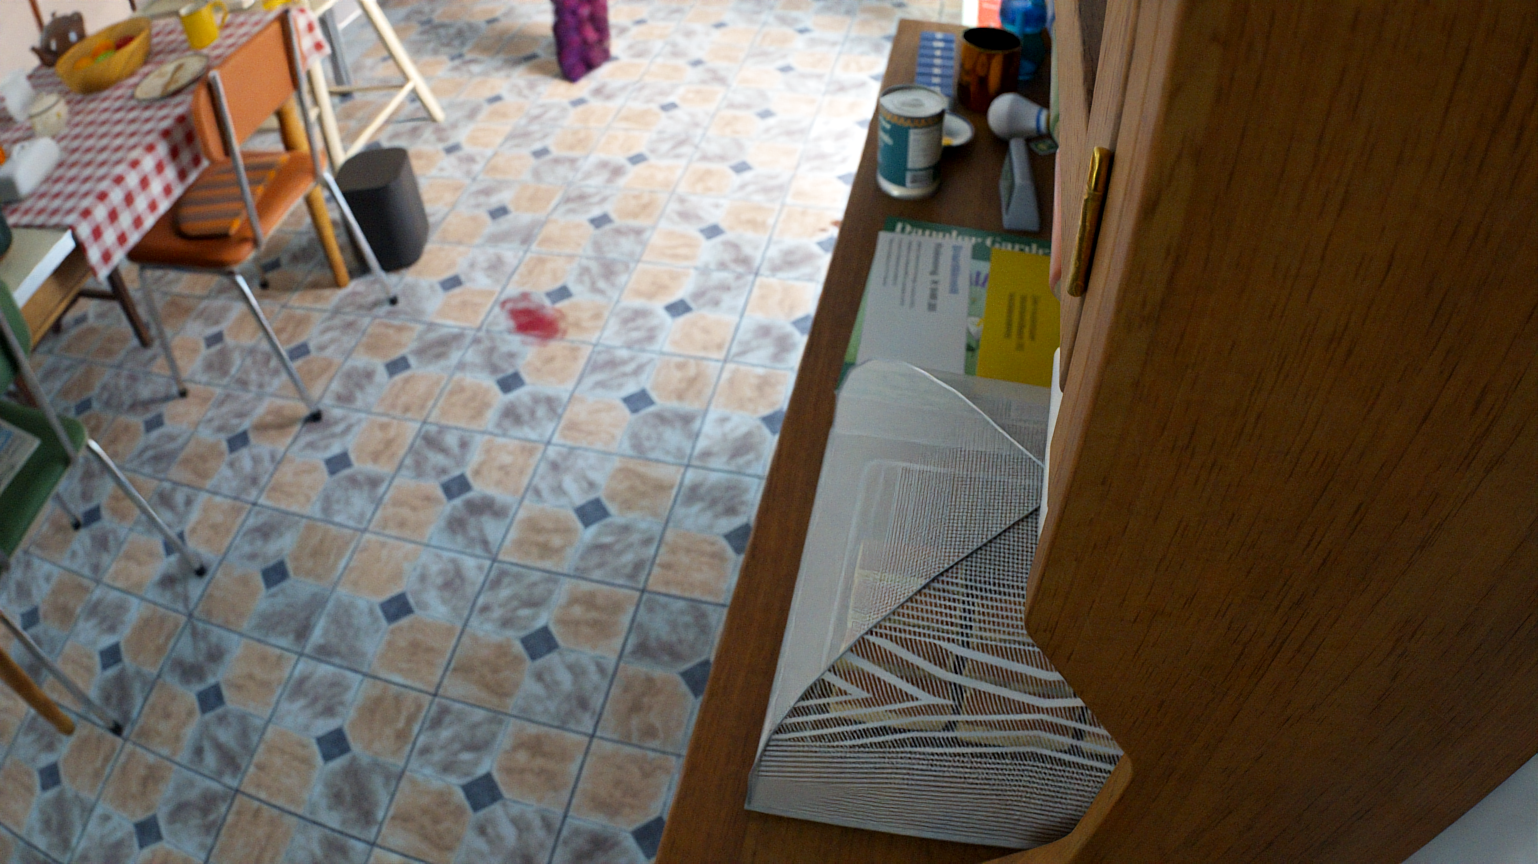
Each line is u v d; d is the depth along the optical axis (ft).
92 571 5.977
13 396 6.399
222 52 5.982
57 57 6.169
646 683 5.483
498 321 7.592
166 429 6.918
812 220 8.334
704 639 5.673
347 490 6.474
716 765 2.227
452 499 6.408
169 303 8.007
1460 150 0.576
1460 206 0.607
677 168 8.942
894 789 2.172
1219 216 0.678
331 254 7.690
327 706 5.349
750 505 6.326
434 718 5.320
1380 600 0.940
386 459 6.658
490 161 9.195
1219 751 1.232
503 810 4.947
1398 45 0.540
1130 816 1.431
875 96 9.771
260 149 9.772
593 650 5.632
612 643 5.663
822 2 11.420
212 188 6.446
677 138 9.303
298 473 6.585
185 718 5.237
